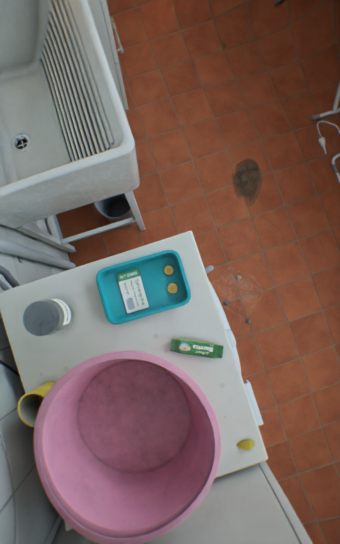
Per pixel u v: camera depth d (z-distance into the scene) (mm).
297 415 1490
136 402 665
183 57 1630
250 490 607
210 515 577
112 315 674
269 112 1605
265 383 1502
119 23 1645
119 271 688
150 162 1585
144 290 685
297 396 1497
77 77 802
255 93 1614
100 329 681
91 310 684
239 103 1609
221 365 675
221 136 1595
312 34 1637
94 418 663
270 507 552
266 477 633
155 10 1649
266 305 1530
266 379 1504
